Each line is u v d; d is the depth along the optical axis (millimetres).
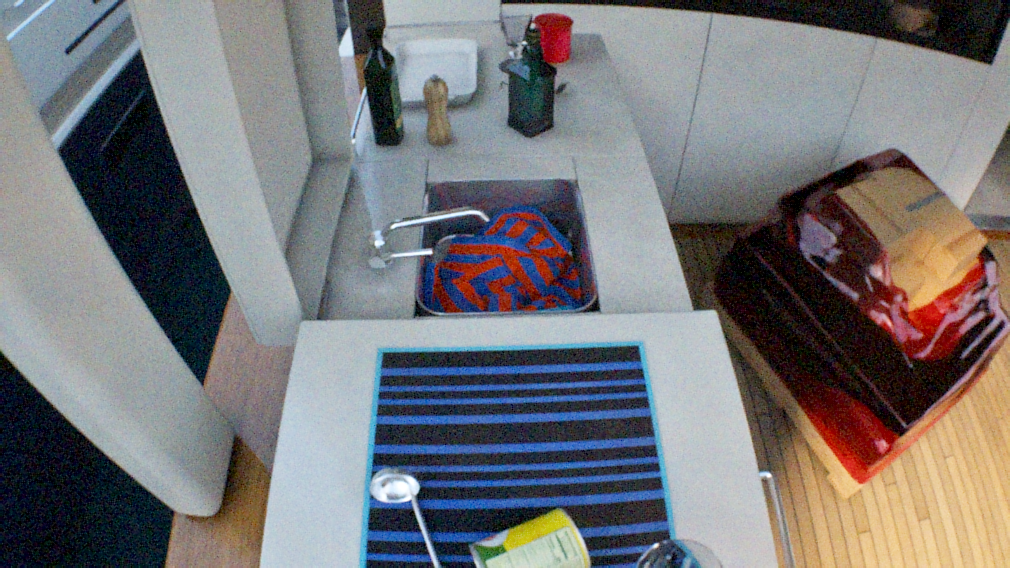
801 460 1687
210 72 539
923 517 1496
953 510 1491
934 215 1568
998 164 2819
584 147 1260
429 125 1237
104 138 2587
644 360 783
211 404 827
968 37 3728
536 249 1185
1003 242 2343
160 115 3177
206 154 619
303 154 1116
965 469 1583
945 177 2164
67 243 493
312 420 730
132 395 608
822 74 1828
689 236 2349
